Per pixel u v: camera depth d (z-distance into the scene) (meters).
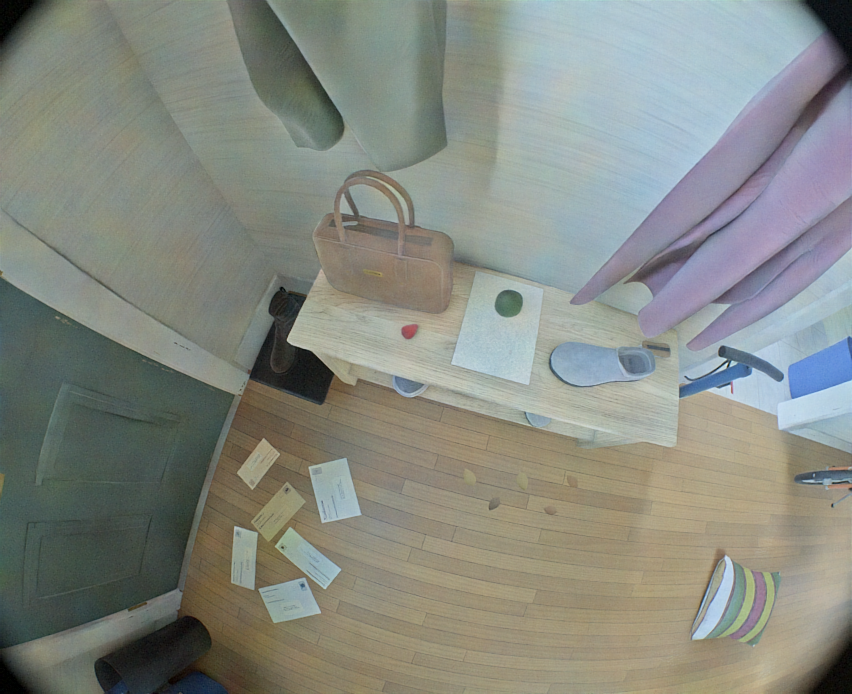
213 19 0.274
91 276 0.441
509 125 0.406
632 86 0.272
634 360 0.645
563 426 0.929
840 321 1.022
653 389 0.632
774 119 0.144
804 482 0.818
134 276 0.557
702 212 0.297
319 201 0.709
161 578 0.733
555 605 0.821
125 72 0.314
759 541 0.792
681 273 0.433
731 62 0.168
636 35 0.208
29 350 0.325
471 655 0.767
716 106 0.231
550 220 0.566
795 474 0.874
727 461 0.953
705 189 0.261
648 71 0.242
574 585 0.844
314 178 0.634
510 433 1.053
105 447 0.539
